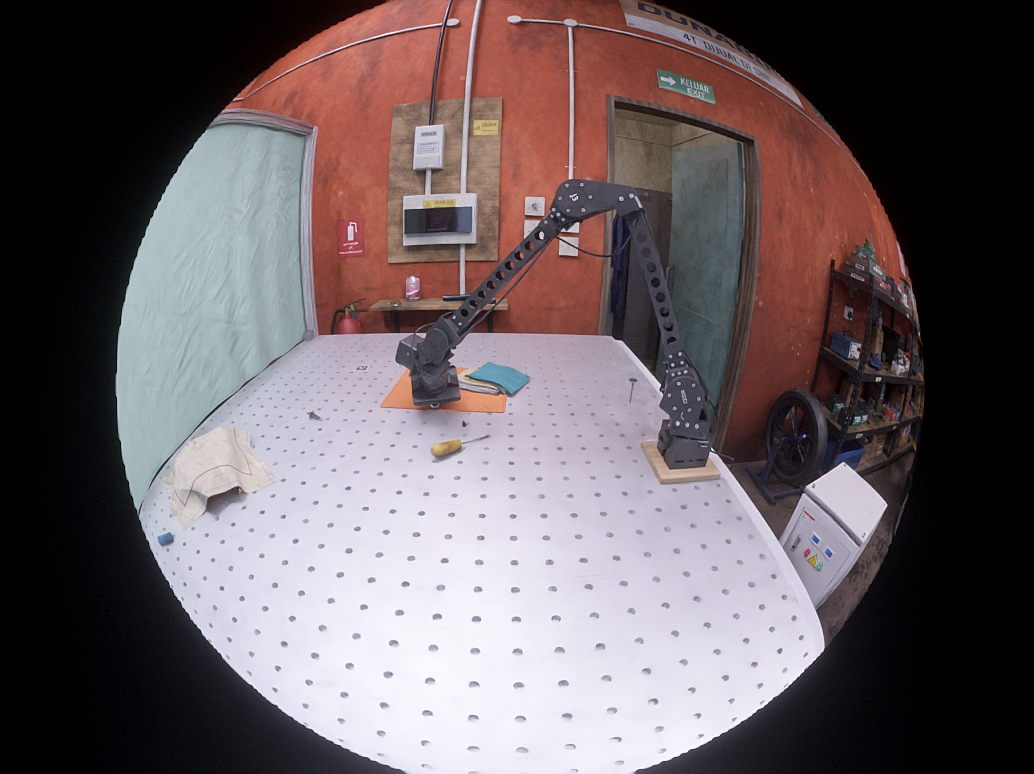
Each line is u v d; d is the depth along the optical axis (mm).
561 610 439
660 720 256
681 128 3169
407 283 1698
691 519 593
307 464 700
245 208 903
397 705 282
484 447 803
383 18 1074
